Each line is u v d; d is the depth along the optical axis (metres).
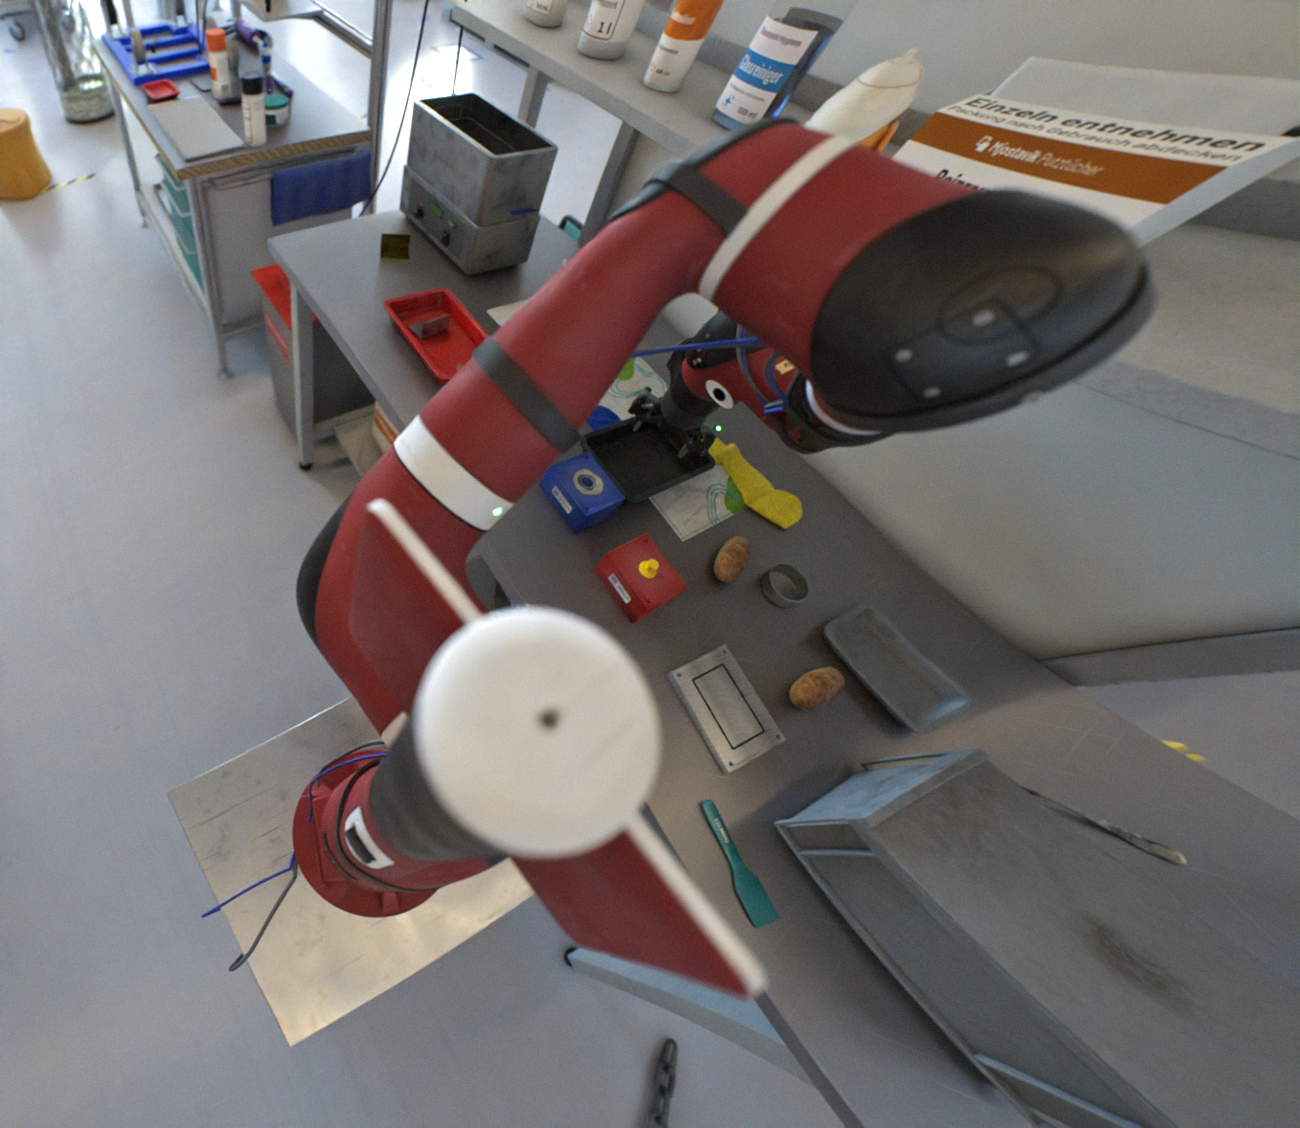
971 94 0.742
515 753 0.173
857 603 0.897
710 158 0.322
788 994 0.638
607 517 0.976
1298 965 0.680
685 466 1.033
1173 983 0.542
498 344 0.409
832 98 0.674
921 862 0.577
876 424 0.324
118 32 2.154
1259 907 0.703
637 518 0.981
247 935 0.655
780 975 0.647
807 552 0.947
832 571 0.928
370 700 0.455
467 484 0.428
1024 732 0.792
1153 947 0.553
